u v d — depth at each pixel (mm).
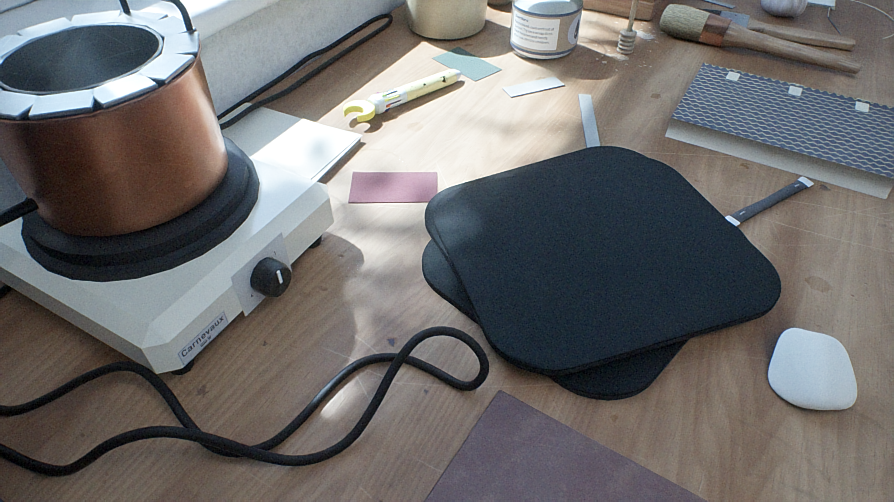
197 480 335
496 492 325
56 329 416
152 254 369
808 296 435
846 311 424
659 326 392
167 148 348
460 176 546
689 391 376
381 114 627
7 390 379
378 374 387
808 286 442
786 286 442
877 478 333
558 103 642
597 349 379
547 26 679
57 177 330
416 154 572
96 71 395
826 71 695
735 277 425
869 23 797
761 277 425
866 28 785
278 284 398
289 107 639
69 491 330
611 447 349
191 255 379
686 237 457
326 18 735
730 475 335
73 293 366
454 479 330
